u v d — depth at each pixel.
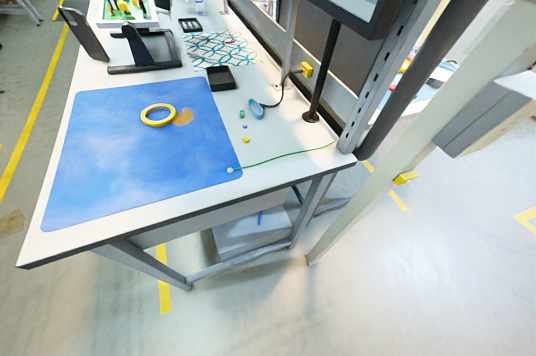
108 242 0.417
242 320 1.062
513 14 0.273
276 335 1.034
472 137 0.329
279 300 1.124
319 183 0.672
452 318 1.131
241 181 0.502
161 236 0.632
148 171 0.501
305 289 1.164
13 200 1.392
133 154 0.530
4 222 1.304
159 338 1.005
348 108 0.537
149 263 0.666
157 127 0.596
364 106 0.458
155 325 1.033
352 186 1.616
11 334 1.004
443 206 1.554
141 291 1.114
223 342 1.007
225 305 1.096
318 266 1.242
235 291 1.138
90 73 0.745
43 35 2.787
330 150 0.583
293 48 0.708
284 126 0.634
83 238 0.401
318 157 0.564
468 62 0.319
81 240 0.398
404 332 1.077
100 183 0.473
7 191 1.429
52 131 1.782
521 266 1.327
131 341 0.995
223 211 0.658
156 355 0.970
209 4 1.296
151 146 0.551
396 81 0.842
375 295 1.167
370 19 0.316
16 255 1.198
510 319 1.153
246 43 0.982
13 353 0.967
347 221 0.740
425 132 0.400
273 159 0.550
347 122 0.524
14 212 1.344
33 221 0.416
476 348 1.067
